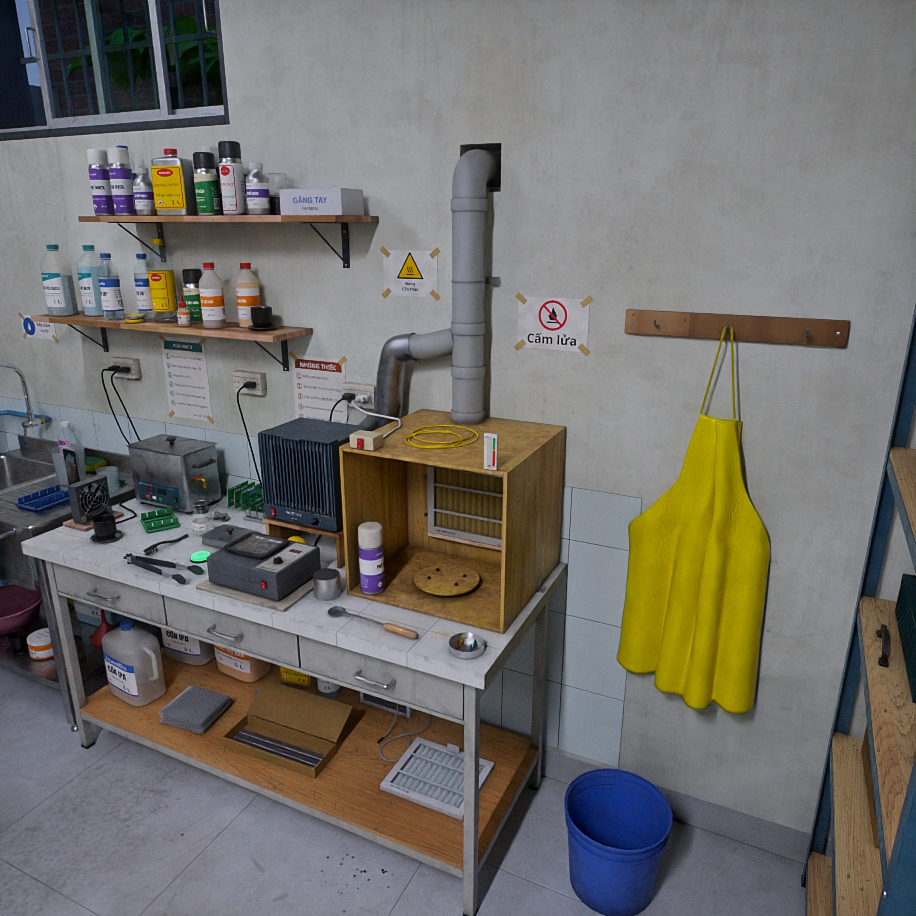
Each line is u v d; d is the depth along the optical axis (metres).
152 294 2.378
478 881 2.003
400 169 2.003
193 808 2.251
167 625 2.117
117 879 2.007
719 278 1.723
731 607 1.866
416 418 2.069
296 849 2.105
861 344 1.632
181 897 1.954
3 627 2.802
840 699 1.830
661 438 1.895
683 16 1.604
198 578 2.022
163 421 2.707
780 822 2.058
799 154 1.582
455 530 2.078
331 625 1.786
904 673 1.432
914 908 0.963
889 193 1.531
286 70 2.070
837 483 1.737
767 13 1.535
